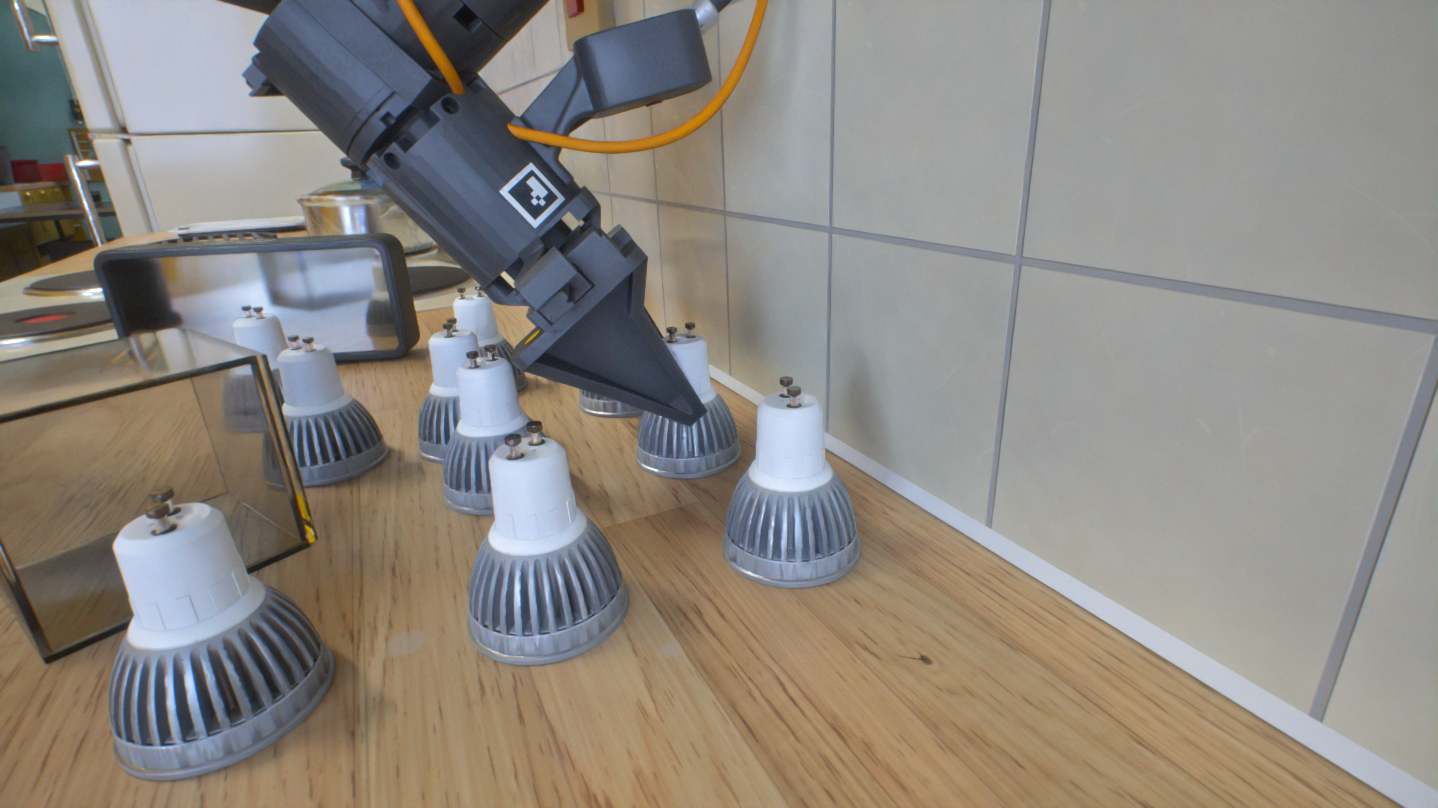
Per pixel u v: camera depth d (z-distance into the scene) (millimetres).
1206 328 169
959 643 201
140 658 166
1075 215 195
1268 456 162
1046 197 202
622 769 165
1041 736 170
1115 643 199
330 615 224
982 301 231
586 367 276
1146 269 180
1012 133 208
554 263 207
